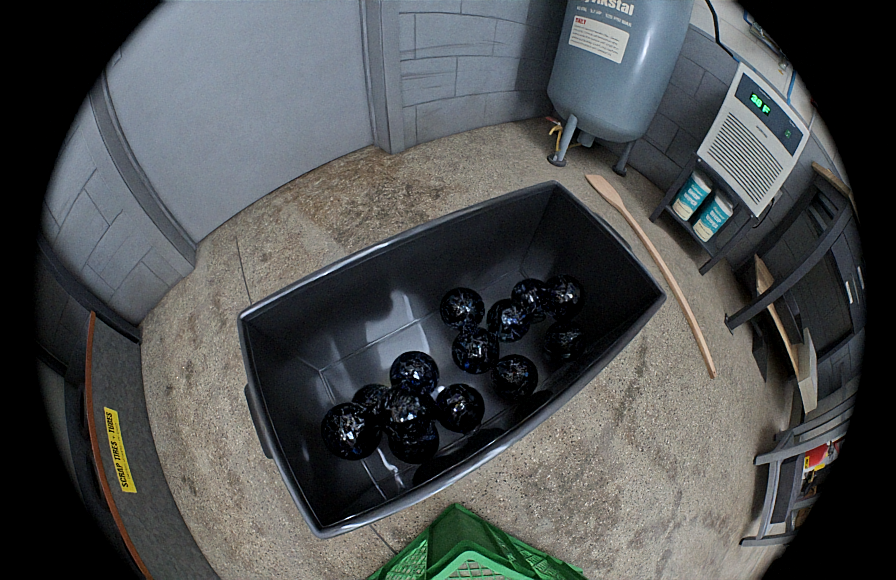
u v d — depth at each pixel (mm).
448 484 213
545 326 628
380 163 936
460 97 919
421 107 863
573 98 729
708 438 461
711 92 443
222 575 199
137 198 322
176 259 573
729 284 779
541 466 470
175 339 533
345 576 313
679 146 809
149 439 335
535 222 531
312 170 920
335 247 719
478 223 420
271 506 375
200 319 577
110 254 300
